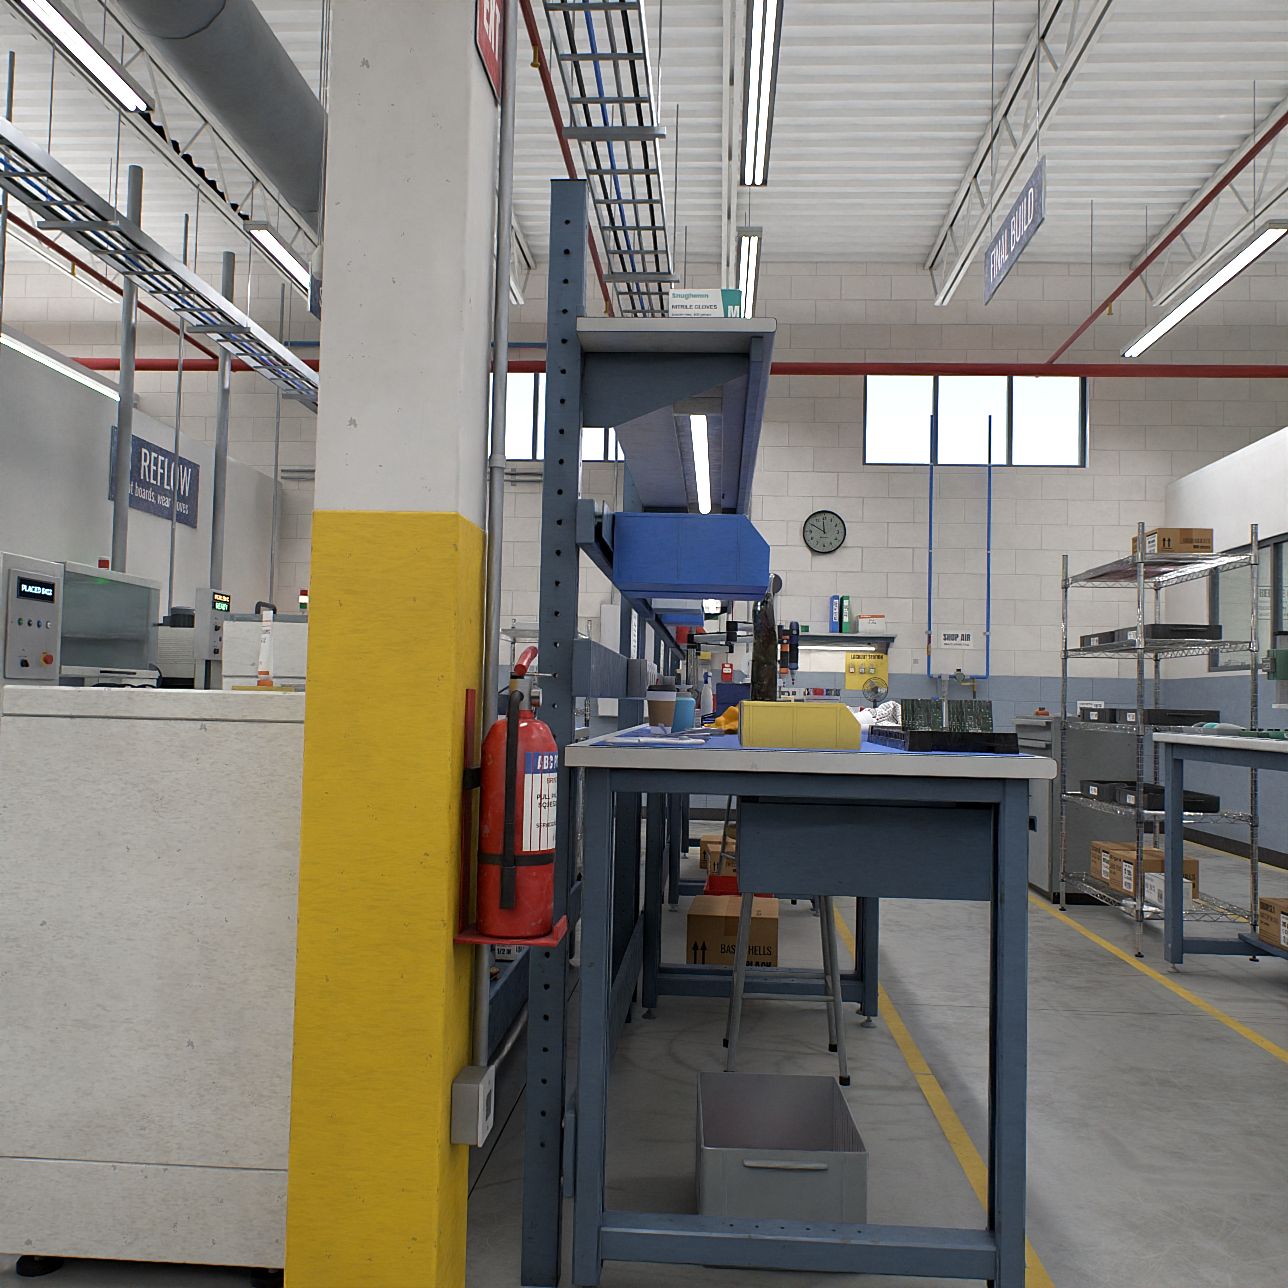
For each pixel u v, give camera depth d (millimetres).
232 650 2627
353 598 1614
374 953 1589
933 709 2009
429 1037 1580
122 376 7038
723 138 6590
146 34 4261
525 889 1634
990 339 9703
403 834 1595
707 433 2510
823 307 9798
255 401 10050
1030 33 6472
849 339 9772
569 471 1994
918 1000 3883
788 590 9705
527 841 1637
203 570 8524
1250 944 4356
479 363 1734
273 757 1907
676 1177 2391
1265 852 7678
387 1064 1581
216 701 1917
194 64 4419
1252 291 9594
